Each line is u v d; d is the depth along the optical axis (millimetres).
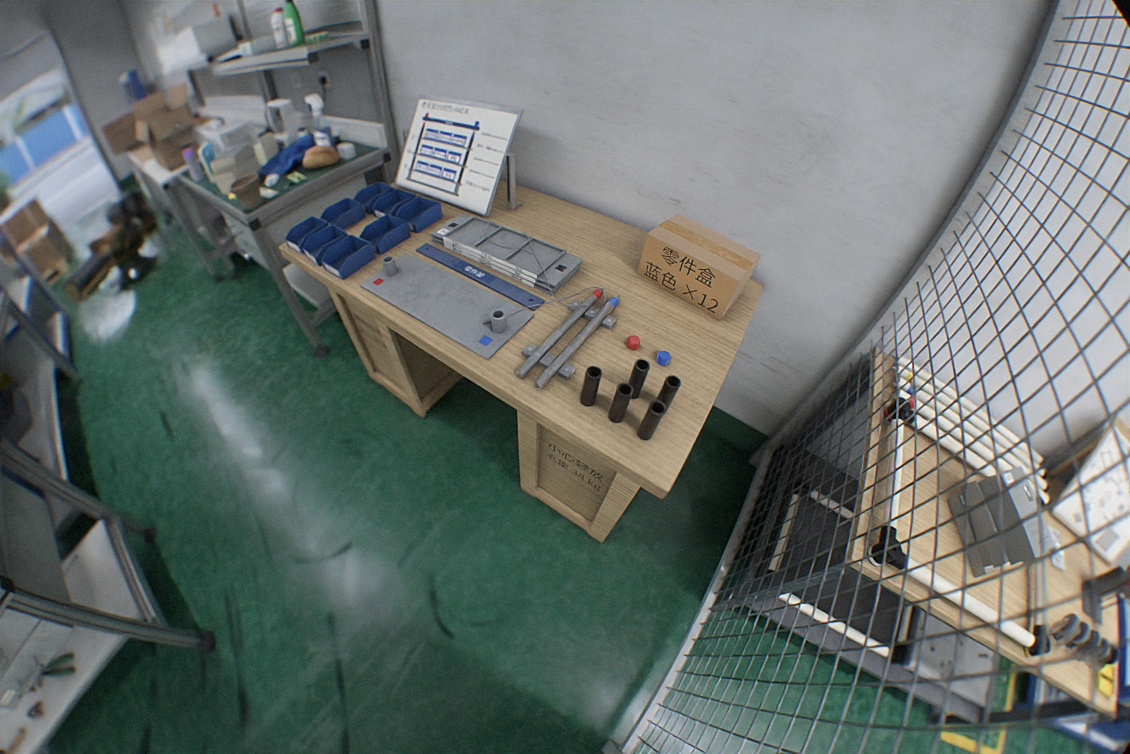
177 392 1515
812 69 563
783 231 847
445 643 1020
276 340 1734
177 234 2469
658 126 858
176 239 2418
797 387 1113
